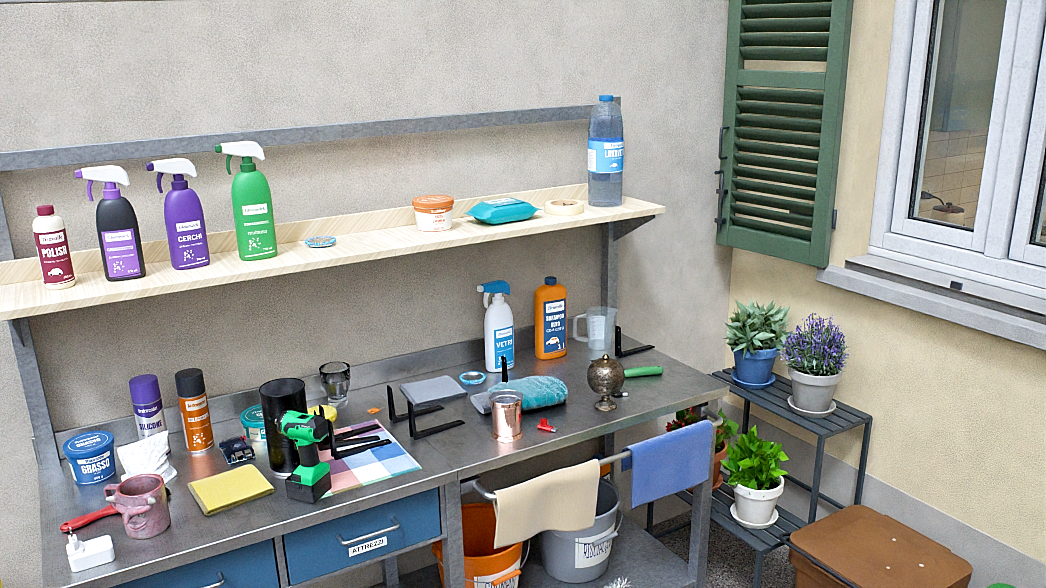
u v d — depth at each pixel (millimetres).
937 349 2278
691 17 2552
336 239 2038
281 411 1781
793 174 2500
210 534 1618
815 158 2452
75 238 1823
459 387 2248
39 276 1747
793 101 2472
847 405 2546
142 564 1526
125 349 1944
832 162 2384
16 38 1663
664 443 2096
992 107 2146
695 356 2968
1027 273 2124
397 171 2184
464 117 2195
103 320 1901
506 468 2651
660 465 2108
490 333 2330
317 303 2167
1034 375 2047
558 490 1947
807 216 2529
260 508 1707
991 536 2223
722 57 2661
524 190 2405
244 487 1768
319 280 2153
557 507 1965
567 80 2381
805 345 2466
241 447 1916
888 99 2392
